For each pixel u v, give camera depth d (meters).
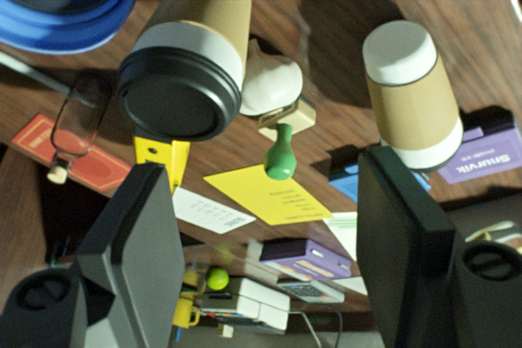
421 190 0.071
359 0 0.247
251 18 0.277
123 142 0.466
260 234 0.666
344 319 1.146
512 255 0.055
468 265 0.057
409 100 0.245
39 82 0.380
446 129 0.265
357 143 0.393
